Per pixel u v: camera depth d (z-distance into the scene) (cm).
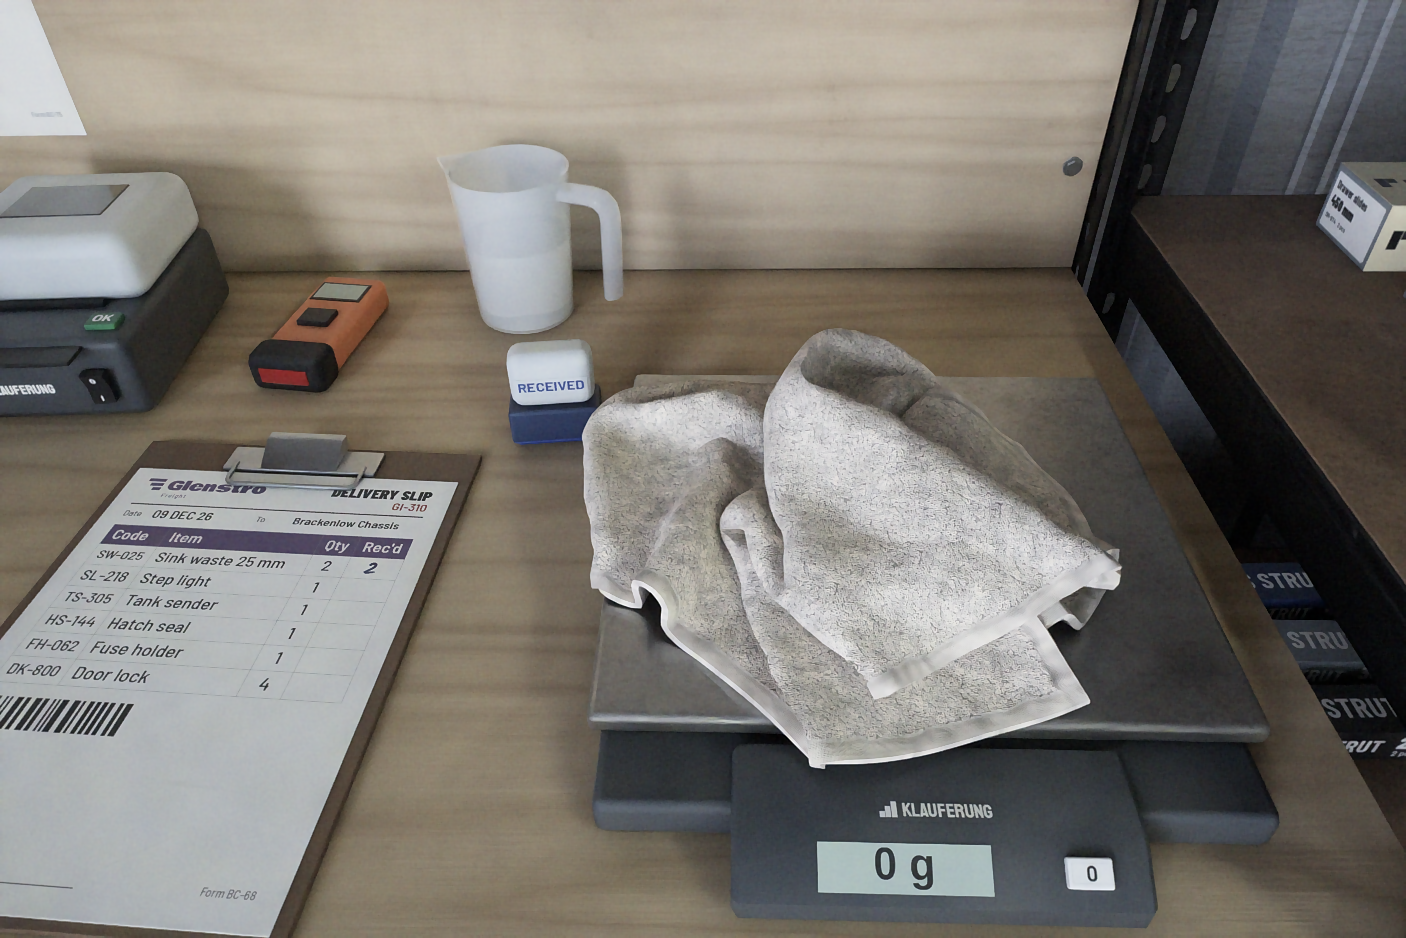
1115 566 44.6
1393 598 47.4
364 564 56.5
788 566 45.6
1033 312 77.7
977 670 44.3
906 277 82.3
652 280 82.5
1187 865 42.4
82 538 58.6
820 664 43.7
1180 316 69.2
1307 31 100.6
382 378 71.9
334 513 59.9
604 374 71.9
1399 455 54.1
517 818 44.6
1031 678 43.9
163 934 40.3
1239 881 41.8
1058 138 76.0
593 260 83.2
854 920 40.0
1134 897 39.1
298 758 46.6
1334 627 91.3
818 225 80.9
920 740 41.9
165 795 45.2
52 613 53.9
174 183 72.6
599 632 47.5
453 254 83.1
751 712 43.6
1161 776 42.4
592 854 43.2
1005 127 75.5
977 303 78.9
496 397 69.9
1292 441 55.7
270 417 68.4
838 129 75.8
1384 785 83.1
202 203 80.5
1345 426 56.2
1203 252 72.4
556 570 56.6
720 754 43.5
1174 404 130.5
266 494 61.4
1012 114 74.9
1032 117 75.0
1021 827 40.2
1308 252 72.2
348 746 47.1
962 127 75.5
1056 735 43.2
